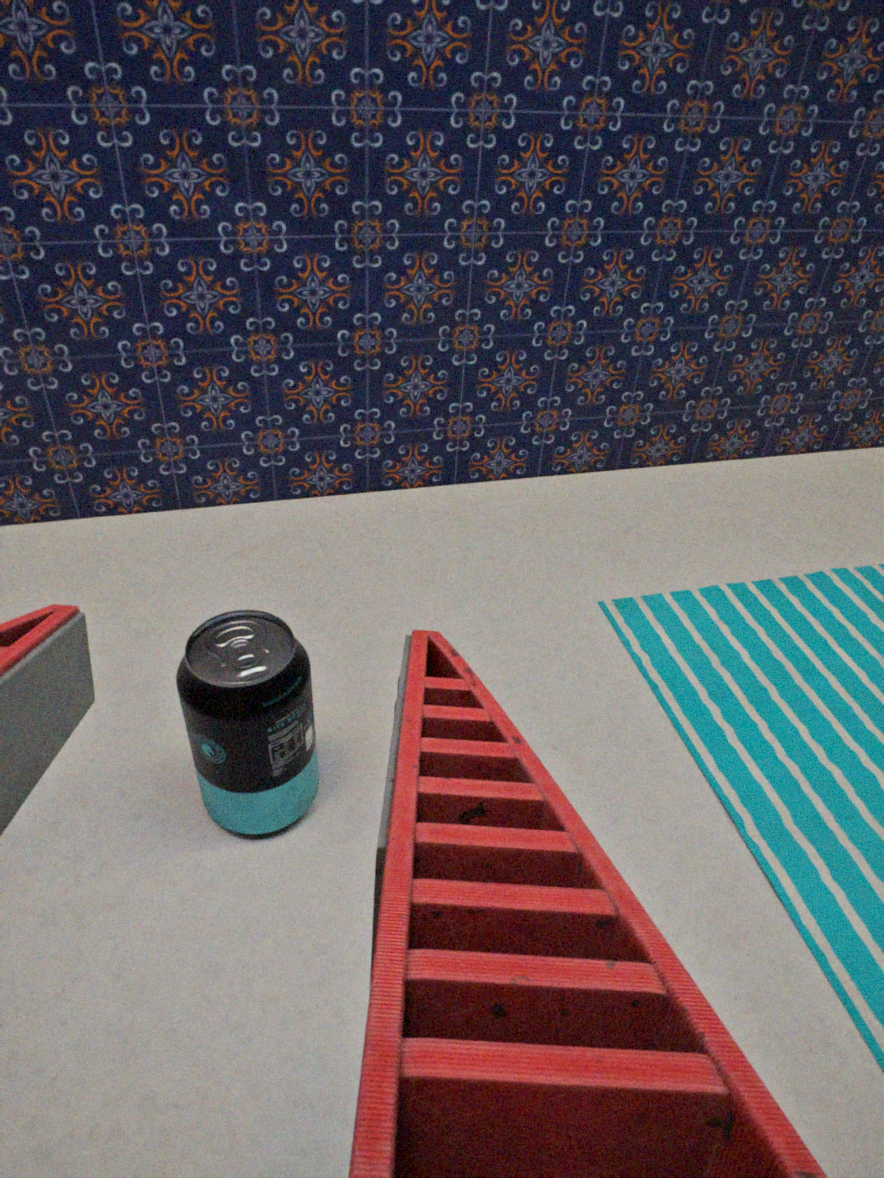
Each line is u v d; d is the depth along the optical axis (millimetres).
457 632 502
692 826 397
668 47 475
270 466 589
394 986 60
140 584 522
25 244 457
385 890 70
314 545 565
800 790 416
